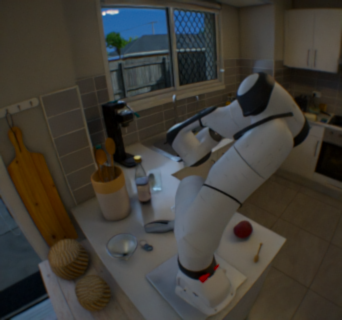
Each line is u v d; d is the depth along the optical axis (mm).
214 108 652
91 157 1098
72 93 918
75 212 1080
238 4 1990
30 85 782
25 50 714
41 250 1037
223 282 596
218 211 435
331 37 1717
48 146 928
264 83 408
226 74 2360
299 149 2308
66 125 950
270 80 413
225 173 434
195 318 561
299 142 462
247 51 2321
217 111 639
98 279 767
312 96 2413
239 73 2528
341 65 1964
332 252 1536
